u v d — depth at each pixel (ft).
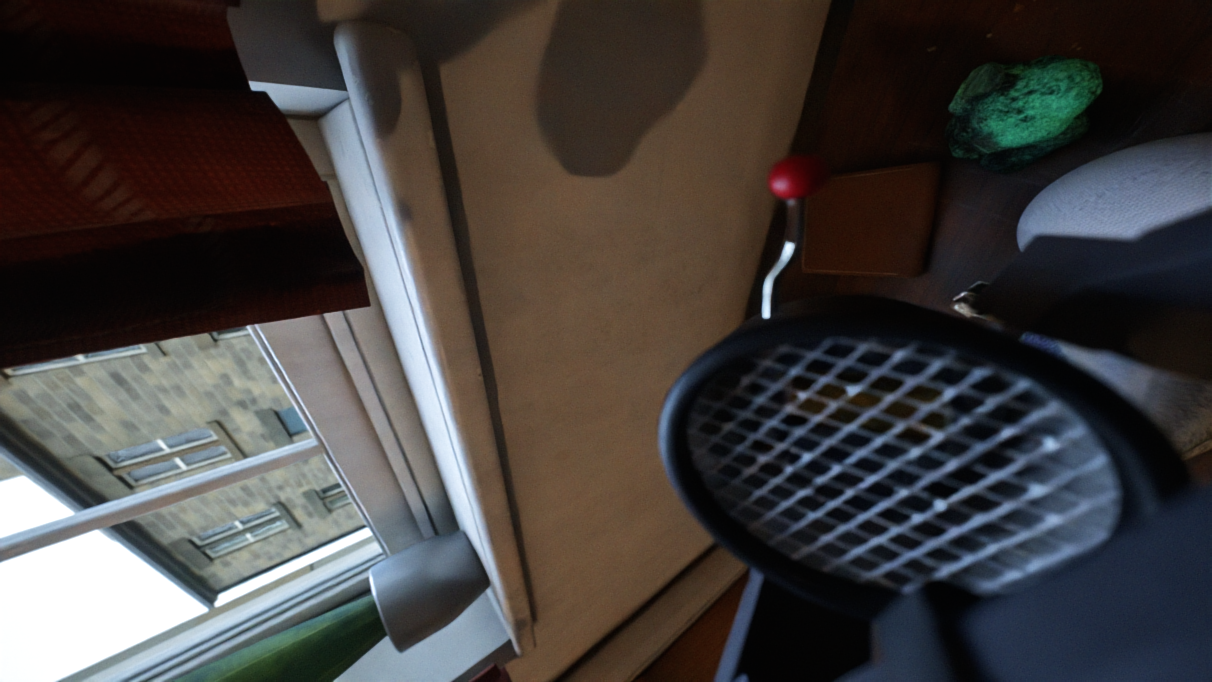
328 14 0.509
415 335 0.818
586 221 0.916
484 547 1.214
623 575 2.272
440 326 0.719
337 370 1.226
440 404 0.910
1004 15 0.776
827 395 0.205
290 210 0.488
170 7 0.327
